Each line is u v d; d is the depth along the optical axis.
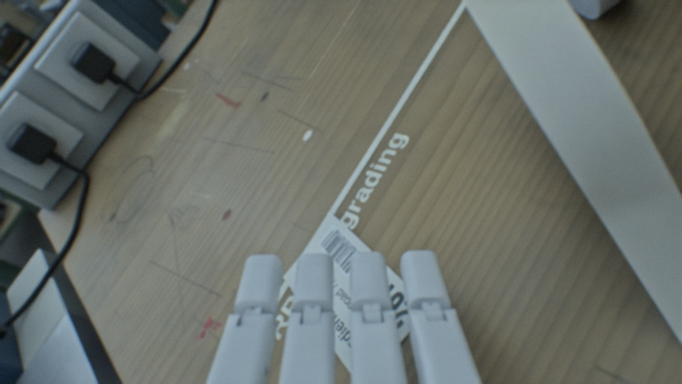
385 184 0.275
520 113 0.241
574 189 0.203
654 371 0.156
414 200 0.256
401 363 0.145
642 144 0.130
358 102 0.333
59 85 0.614
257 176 0.367
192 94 0.540
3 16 8.163
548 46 0.126
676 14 0.215
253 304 0.174
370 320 0.166
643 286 0.170
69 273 0.500
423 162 0.266
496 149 0.239
